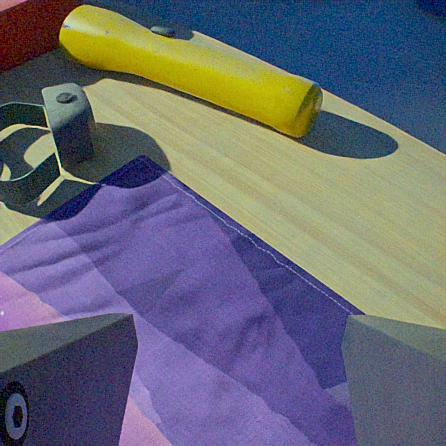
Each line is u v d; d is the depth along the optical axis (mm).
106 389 86
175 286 267
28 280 270
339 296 258
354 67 2020
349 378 104
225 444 206
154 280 270
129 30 382
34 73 432
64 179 329
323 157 335
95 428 77
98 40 385
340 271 270
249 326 248
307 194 311
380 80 1950
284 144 345
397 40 2200
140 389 225
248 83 336
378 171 324
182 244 286
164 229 295
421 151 337
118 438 92
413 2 2542
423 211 298
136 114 376
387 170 324
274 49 2133
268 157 336
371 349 88
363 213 299
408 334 77
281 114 328
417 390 61
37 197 318
